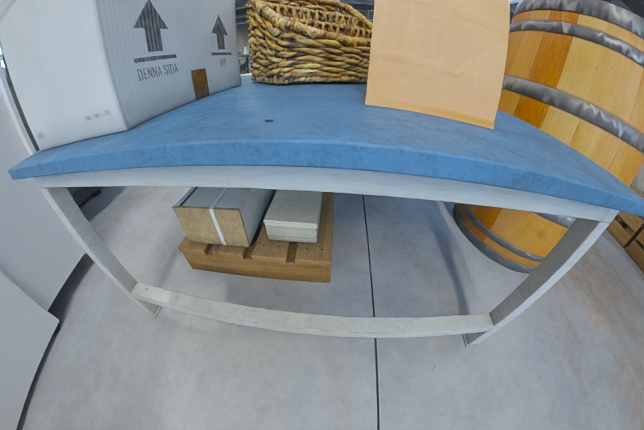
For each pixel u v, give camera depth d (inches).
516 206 7.53
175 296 17.84
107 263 14.68
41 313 13.39
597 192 5.23
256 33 15.22
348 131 6.12
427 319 17.36
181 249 23.84
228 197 22.75
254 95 12.21
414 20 7.37
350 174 7.34
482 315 17.21
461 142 6.31
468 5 6.49
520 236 23.95
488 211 27.31
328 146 5.53
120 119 7.21
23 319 10.62
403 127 6.94
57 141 7.61
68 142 7.75
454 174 5.72
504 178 5.58
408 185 7.43
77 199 34.94
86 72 5.48
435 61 8.20
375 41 8.22
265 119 7.14
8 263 10.24
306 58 15.30
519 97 18.13
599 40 8.19
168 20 7.85
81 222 11.91
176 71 9.95
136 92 7.57
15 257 11.30
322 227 27.63
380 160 5.68
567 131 14.43
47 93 5.60
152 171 7.58
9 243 10.63
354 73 17.81
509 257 26.95
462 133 7.31
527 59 15.80
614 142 11.12
